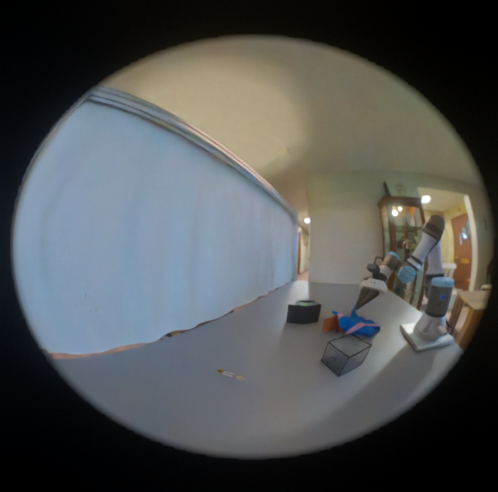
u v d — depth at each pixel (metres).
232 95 0.586
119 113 0.121
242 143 1.309
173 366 0.193
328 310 0.568
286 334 0.391
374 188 1.415
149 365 0.169
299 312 0.467
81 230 0.155
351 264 1.592
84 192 0.146
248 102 0.679
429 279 0.231
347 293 0.811
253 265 0.748
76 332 0.097
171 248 0.382
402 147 0.691
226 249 0.567
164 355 0.224
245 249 0.701
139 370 0.140
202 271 0.477
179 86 0.376
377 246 1.414
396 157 0.909
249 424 0.063
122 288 0.244
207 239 0.495
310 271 1.879
